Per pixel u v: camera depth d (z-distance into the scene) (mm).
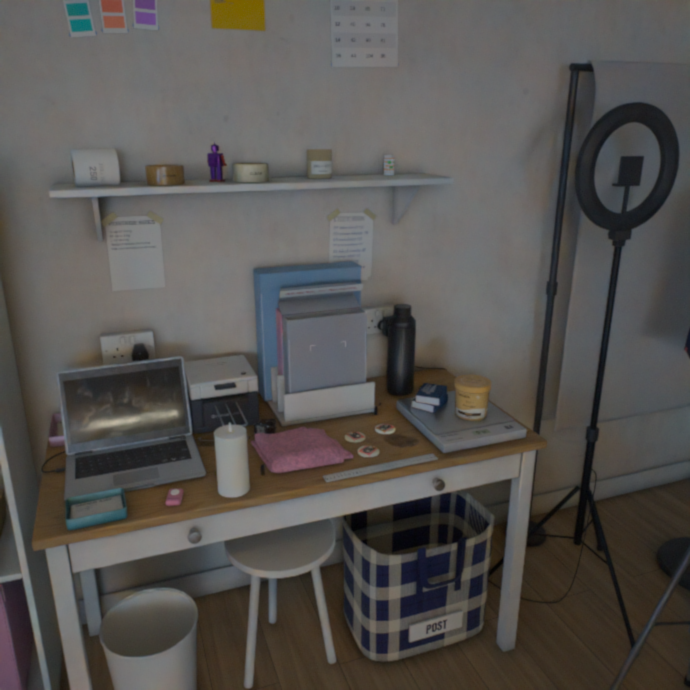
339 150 1931
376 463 1635
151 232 1812
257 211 1900
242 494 1494
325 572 2342
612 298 1896
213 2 1690
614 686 1717
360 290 1967
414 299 2179
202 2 1683
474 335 2311
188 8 1675
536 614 2141
